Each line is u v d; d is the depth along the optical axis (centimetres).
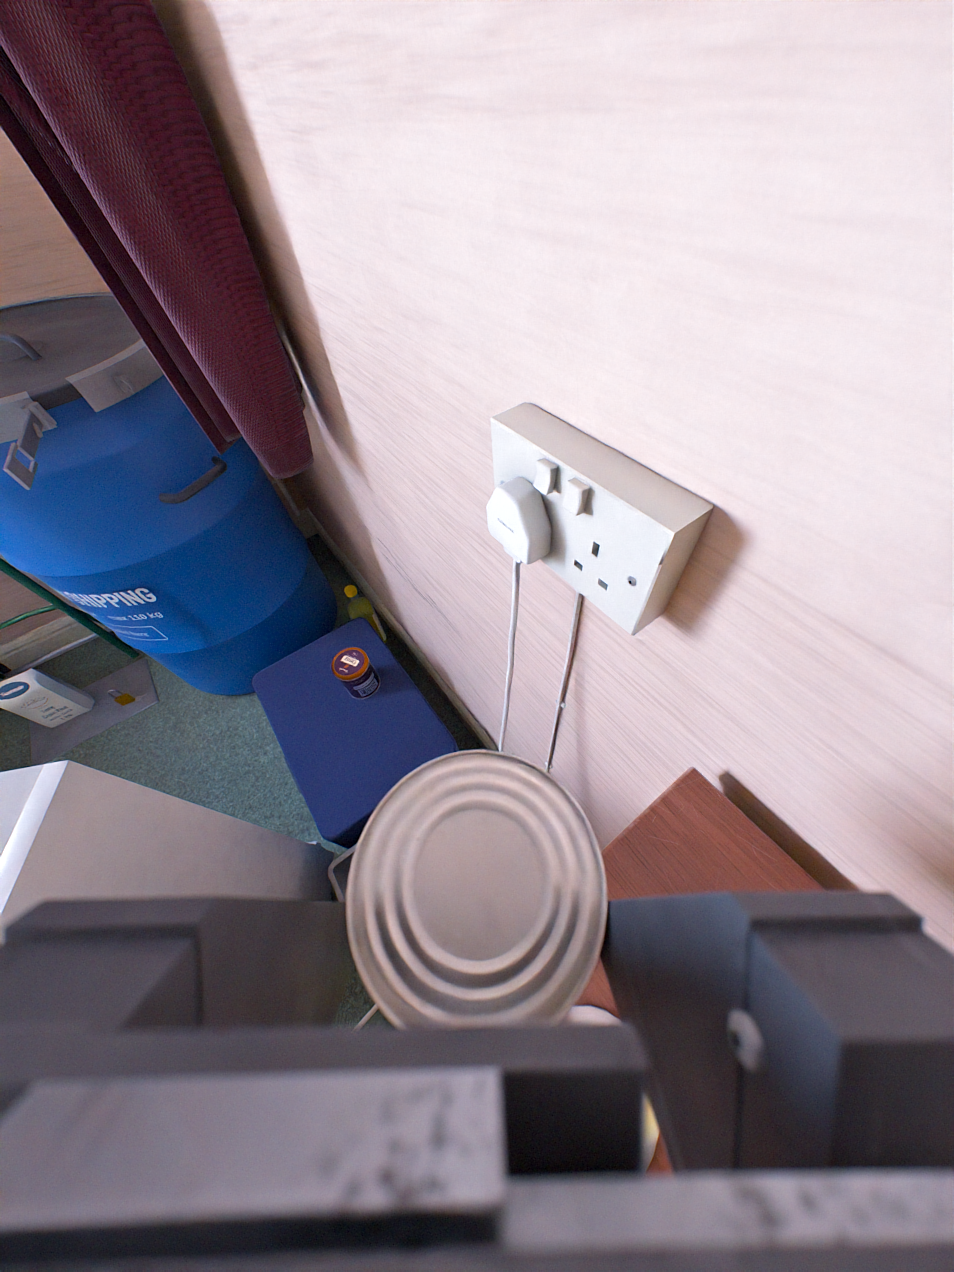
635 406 21.2
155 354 56.3
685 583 24.8
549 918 11.8
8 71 35.4
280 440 63.6
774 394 16.0
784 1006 5.1
